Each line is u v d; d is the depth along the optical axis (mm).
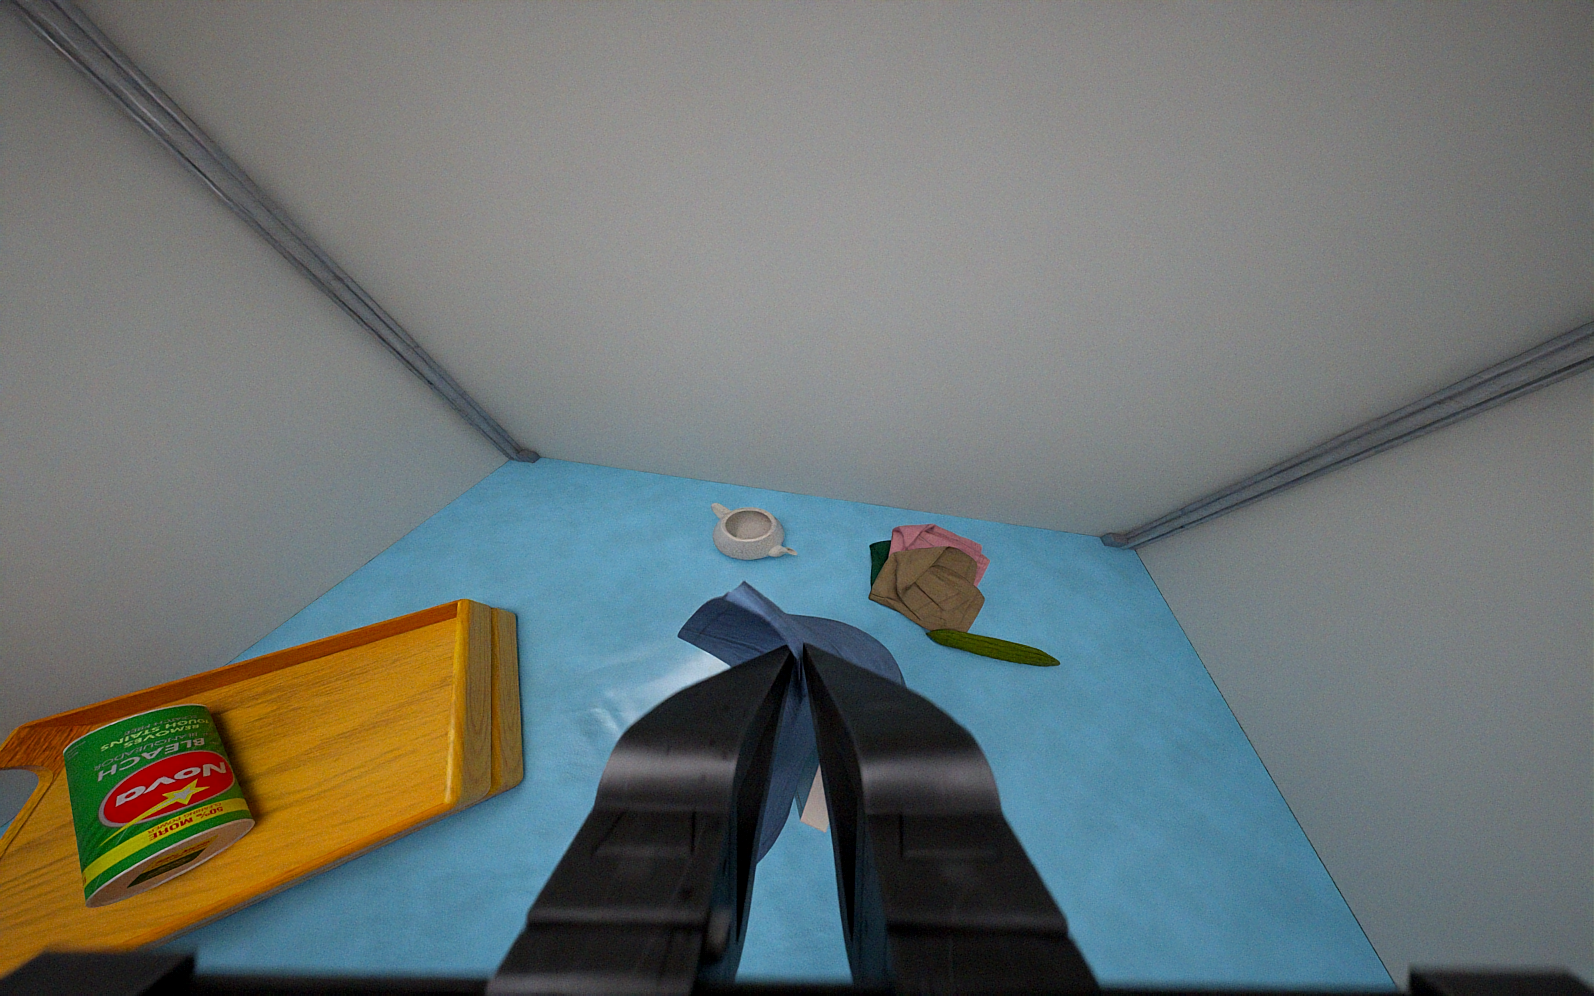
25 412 314
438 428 638
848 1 223
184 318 375
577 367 541
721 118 278
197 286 378
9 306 298
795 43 240
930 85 247
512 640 489
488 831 365
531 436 737
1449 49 204
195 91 318
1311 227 277
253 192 380
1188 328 354
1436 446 377
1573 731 279
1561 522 304
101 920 275
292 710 380
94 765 297
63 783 329
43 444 324
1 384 302
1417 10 196
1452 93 216
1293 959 331
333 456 514
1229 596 524
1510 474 332
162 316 363
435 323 510
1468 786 314
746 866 63
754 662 97
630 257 383
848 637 266
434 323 511
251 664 381
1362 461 427
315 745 359
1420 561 369
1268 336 349
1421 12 196
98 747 306
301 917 319
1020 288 348
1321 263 295
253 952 304
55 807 318
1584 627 285
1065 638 553
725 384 522
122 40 296
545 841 362
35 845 301
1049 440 514
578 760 411
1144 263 314
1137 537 665
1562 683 287
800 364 469
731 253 363
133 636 393
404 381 572
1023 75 236
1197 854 380
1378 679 375
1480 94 215
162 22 282
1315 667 422
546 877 344
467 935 317
